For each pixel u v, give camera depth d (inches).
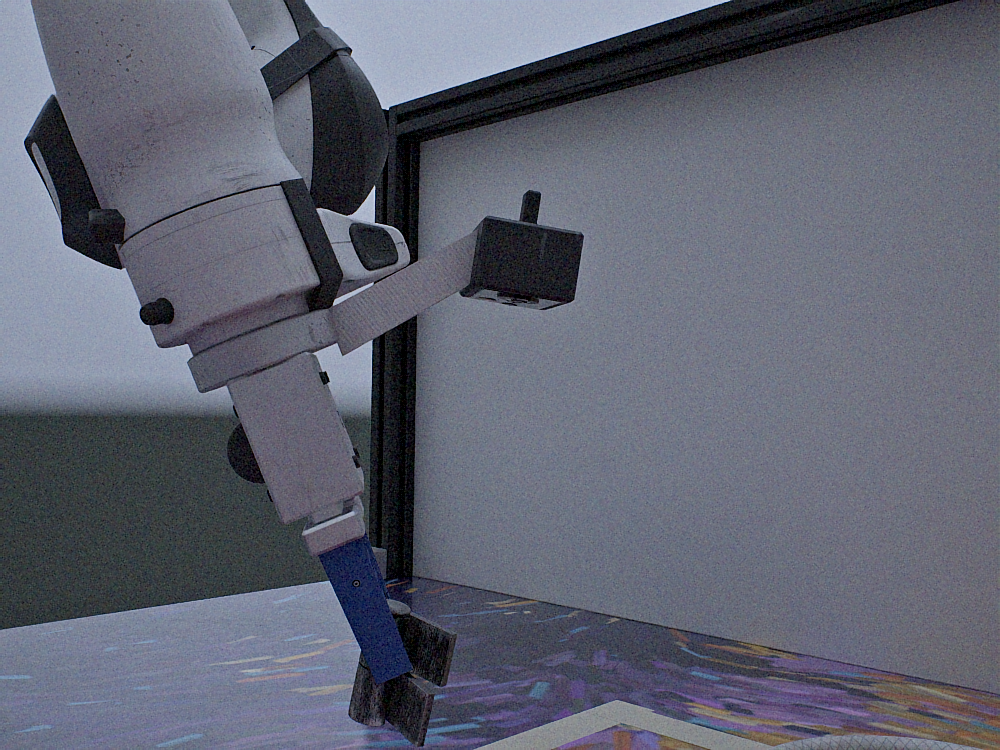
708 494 36.02
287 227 16.48
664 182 37.80
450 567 45.49
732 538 35.27
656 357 37.81
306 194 16.96
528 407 42.38
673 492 37.08
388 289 17.53
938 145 30.64
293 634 35.15
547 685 29.26
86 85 15.86
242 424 16.41
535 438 42.05
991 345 29.38
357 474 16.70
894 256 31.50
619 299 39.14
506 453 43.22
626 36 37.31
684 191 37.15
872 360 31.90
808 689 29.22
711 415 36.03
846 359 32.51
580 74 38.85
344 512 16.77
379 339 47.19
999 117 29.42
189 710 26.46
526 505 42.29
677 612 36.80
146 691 28.11
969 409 29.76
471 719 26.04
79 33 15.75
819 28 32.89
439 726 25.44
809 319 33.46
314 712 26.43
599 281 39.87
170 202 15.83
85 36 15.72
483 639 34.80
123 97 15.71
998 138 29.42
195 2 16.26
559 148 41.59
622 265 39.08
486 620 37.83
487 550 43.85
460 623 37.26
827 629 32.68
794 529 33.62
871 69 32.21
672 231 37.47
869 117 32.21
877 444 31.70
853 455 32.24
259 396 16.40
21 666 30.51
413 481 47.34
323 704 27.14
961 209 30.10
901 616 31.00
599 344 39.77
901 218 31.38
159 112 15.75
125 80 15.68
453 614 38.81
